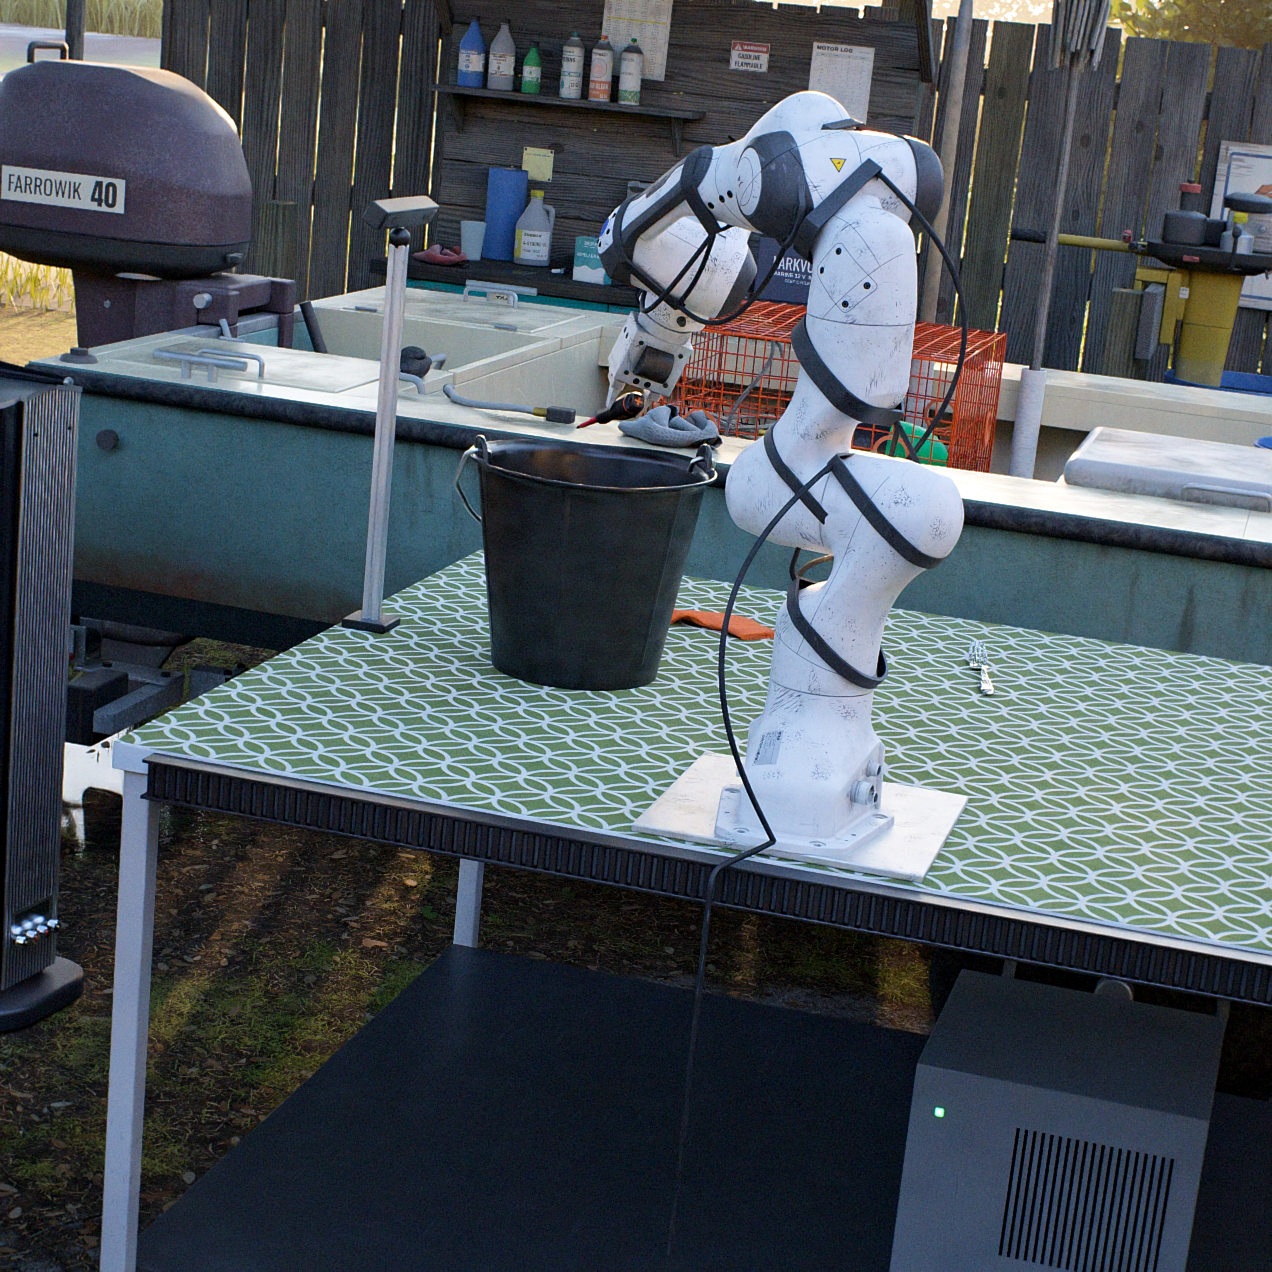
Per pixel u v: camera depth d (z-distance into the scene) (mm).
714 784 2801
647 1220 3187
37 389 3922
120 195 5095
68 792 5296
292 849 5097
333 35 8691
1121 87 8038
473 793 2717
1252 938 2506
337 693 3044
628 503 3076
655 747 2952
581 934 4791
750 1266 3096
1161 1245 3009
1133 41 7999
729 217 2817
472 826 2643
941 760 3015
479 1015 3773
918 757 3018
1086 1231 3030
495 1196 3210
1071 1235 3036
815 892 2557
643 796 2765
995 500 4052
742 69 7942
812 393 2599
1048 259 5416
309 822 2696
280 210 7751
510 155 8196
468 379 4911
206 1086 3982
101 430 4472
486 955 4010
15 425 3902
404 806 2661
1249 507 4258
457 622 3441
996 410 5463
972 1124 3041
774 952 4797
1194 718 3323
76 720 4608
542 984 3915
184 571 4577
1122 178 8096
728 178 2786
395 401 3303
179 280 5224
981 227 8248
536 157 8173
